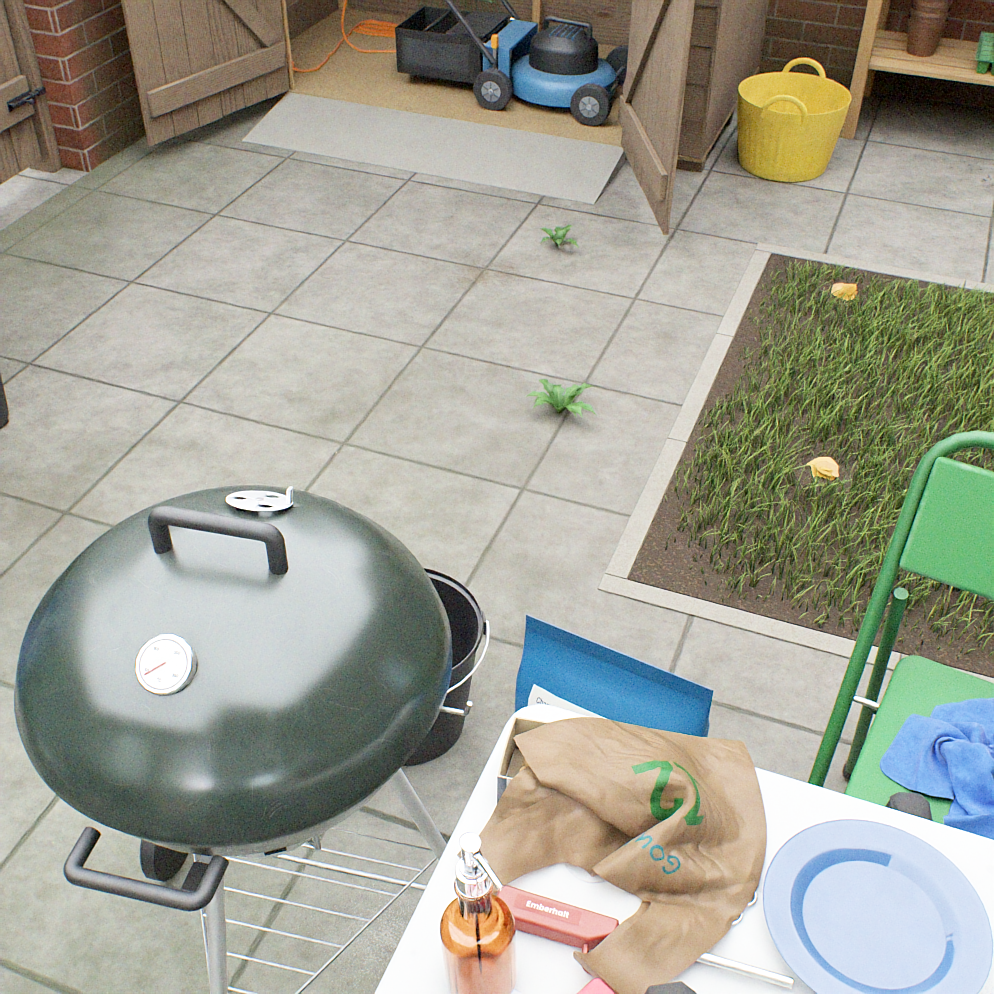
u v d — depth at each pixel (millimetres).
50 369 3025
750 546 2478
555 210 3730
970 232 3638
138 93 4056
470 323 3211
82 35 3730
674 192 3834
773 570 2444
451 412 2895
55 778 1191
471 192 3823
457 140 4049
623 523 2584
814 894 1086
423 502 2633
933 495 1555
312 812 1174
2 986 1768
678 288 3363
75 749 1166
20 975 1782
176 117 3941
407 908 1872
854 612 2374
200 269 3425
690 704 1707
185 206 3731
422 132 4093
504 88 4128
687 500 2638
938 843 1136
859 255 3520
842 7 4373
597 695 1762
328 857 1941
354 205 3745
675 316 3247
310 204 3748
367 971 1791
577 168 3900
